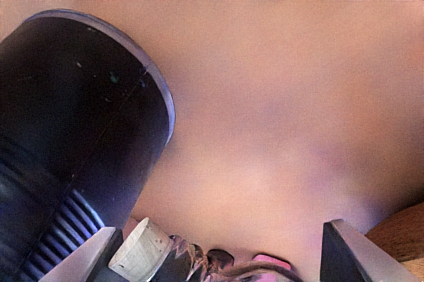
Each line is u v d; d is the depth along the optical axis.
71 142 0.125
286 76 0.153
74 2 0.156
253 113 0.172
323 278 0.099
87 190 0.126
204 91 0.172
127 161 0.147
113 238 0.097
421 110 0.143
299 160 0.185
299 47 0.142
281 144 0.181
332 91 0.151
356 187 0.186
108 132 0.138
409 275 0.068
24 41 0.142
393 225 0.146
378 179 0.178
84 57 0.144
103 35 0.154
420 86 0.136
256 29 0.142
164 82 0.173
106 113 0.140
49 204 0.112
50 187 0.115
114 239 0.097
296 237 0.233
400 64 0.133
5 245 0.098
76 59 0.141
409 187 0.175
